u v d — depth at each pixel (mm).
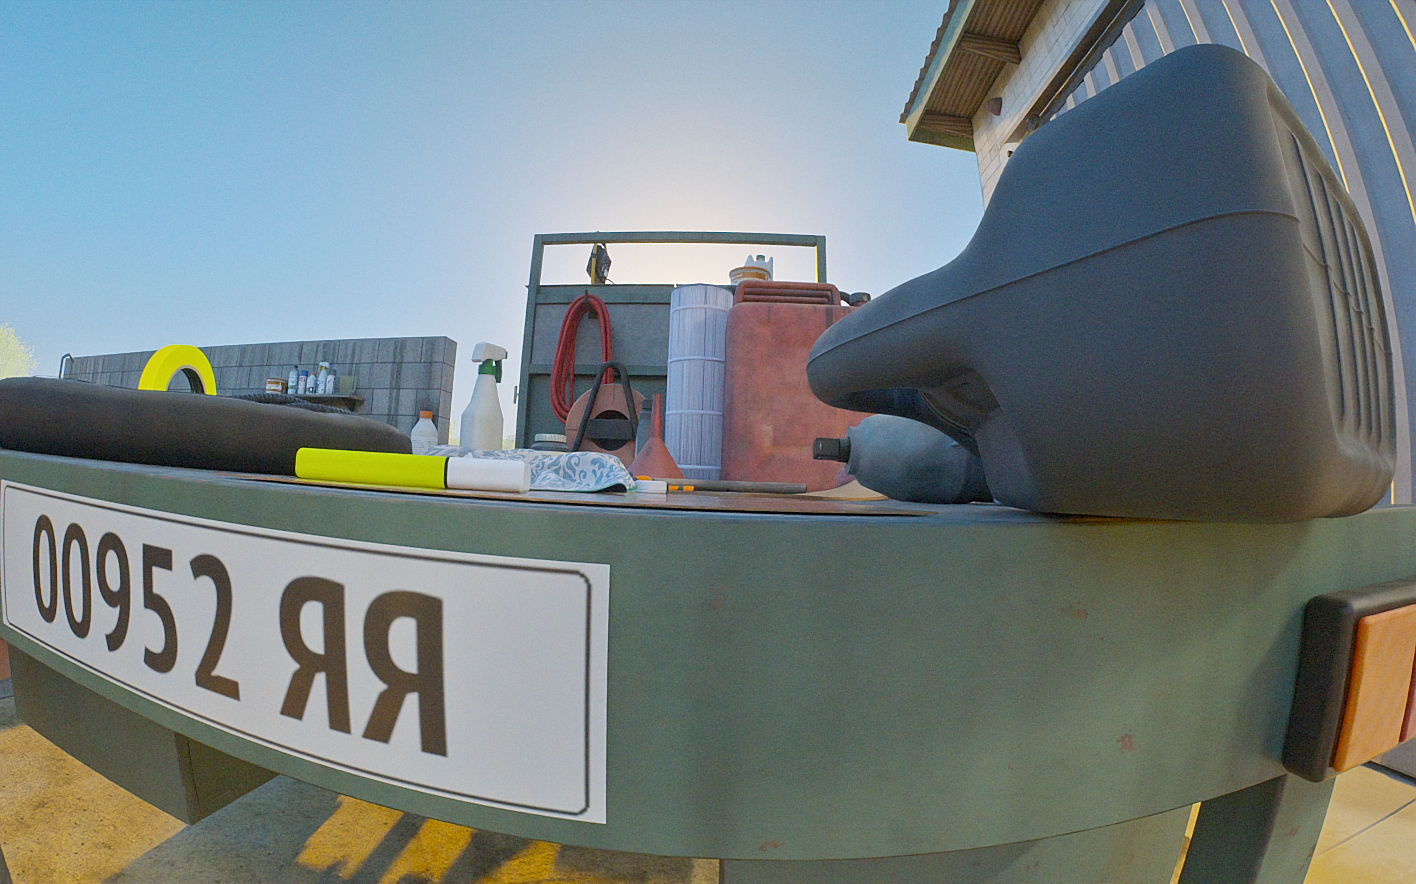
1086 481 135
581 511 180
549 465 510
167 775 353
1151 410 108
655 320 2314
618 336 2317
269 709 177
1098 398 122
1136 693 160
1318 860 552
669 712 171
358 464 252
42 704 369
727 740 169
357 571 180
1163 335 102
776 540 174
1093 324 121
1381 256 838
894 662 168
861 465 543
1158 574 164
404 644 176
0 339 28955
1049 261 132
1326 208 101
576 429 1805
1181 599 162
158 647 183
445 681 174
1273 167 79
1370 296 126
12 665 376
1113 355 116
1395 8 559
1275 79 1089
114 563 188
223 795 398
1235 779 151
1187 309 96
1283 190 78
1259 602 159
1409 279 762
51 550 192
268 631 180
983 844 159
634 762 170
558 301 2331
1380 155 778
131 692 183
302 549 182
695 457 1318
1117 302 113
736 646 172
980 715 164
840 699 168
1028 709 163
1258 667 156
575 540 178
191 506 188
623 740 171
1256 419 85
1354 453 88
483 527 180
